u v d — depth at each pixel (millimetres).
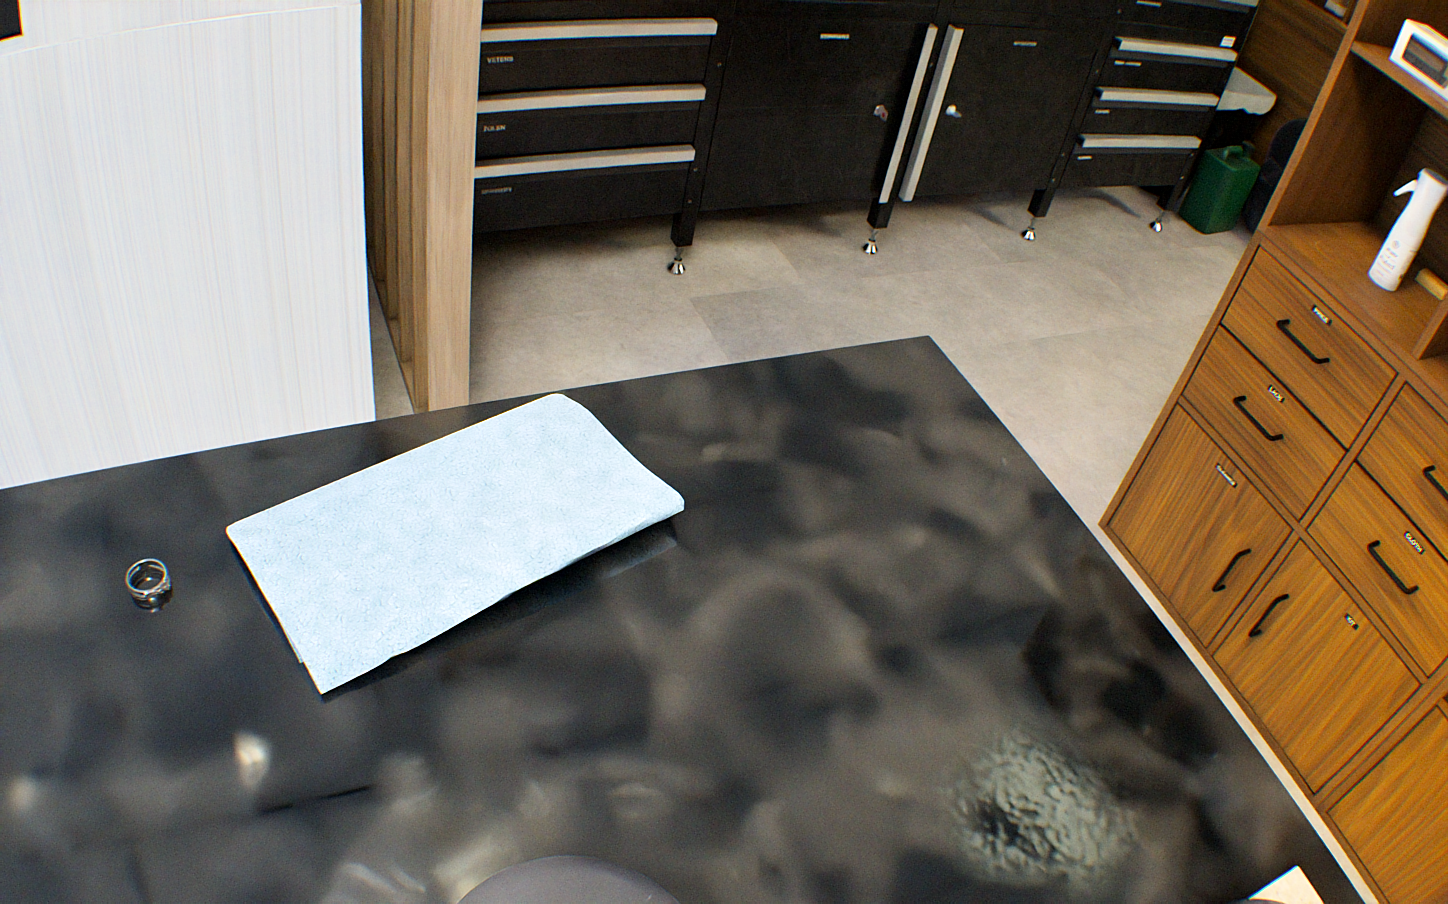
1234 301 1651
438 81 1366
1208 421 1752
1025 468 573
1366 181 1591
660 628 457
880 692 451
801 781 413
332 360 1582
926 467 560
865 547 511
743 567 489
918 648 471
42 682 378
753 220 2663
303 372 1573
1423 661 1400
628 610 461
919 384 611
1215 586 1750
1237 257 3050
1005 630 487
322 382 1602
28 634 392
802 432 563
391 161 1861
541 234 2465
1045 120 2547
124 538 438
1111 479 2167
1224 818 427
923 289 2564
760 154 2284
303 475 484
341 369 1601
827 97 2244
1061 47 2395
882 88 2284
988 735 443
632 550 486
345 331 1556
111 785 355
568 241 2461
